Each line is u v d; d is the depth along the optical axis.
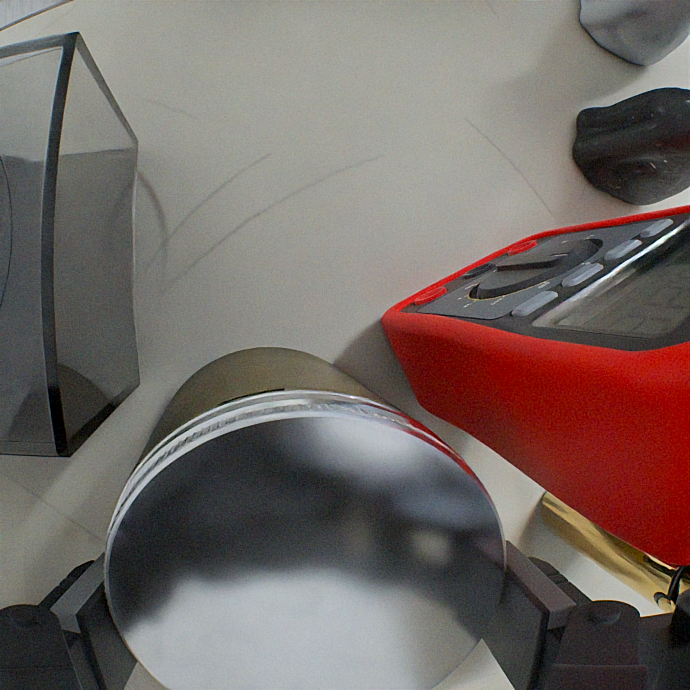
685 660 0.052
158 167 0.150
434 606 0.080
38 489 0.142
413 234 0.171
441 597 0.080
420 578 0.079
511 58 0.179
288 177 0.160
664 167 0.153
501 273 0.134
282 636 0.073
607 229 0.130
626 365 0.053
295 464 0.073
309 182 0.162
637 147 0.153
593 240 0.129
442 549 0.079
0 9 0.285
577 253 0.114
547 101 0.183
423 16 0.169
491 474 0.182
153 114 0.148
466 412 0.119
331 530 0.074
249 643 0.072
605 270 0.095
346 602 0.076
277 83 0.158
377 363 0.170
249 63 0.155
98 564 0.081
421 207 0.171
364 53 0.164
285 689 0.073
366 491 0.076
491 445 0.112
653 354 0.051
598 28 0.181
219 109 0.153
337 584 0.075
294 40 0.158
